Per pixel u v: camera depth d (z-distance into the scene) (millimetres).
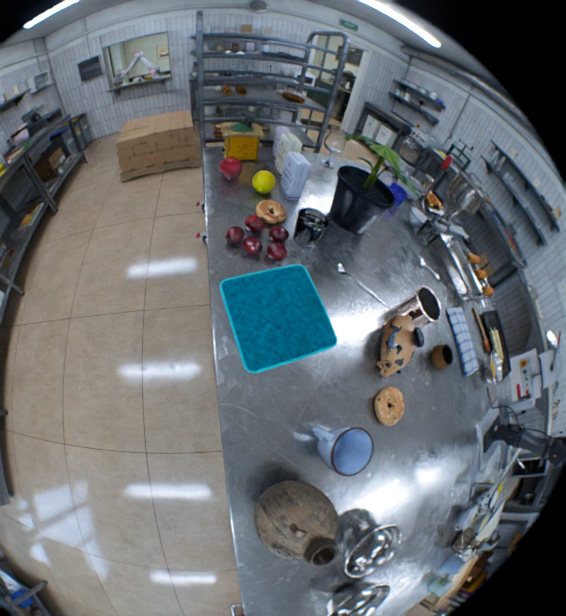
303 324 484
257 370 445
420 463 359
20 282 1487
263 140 847
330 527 212
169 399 1218
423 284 554
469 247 1653
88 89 1597
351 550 248
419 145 1739
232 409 420
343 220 580
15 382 1167
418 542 252
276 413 419
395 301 523
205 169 701
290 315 490
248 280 519
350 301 515
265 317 487
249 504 348
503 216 959
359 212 512
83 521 860
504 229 906
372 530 264
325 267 548
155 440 1127
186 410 1199
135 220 1715
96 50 917
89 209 1801
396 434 395
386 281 545
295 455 387
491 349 464
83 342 1315
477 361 454
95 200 1853
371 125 2306
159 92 2093
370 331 487
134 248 1597
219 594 701
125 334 1347
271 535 223
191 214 1738
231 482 366
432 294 429
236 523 331
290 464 381
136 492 997
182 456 1102
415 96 1318
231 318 484
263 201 587
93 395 1196
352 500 342
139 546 842
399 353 391
